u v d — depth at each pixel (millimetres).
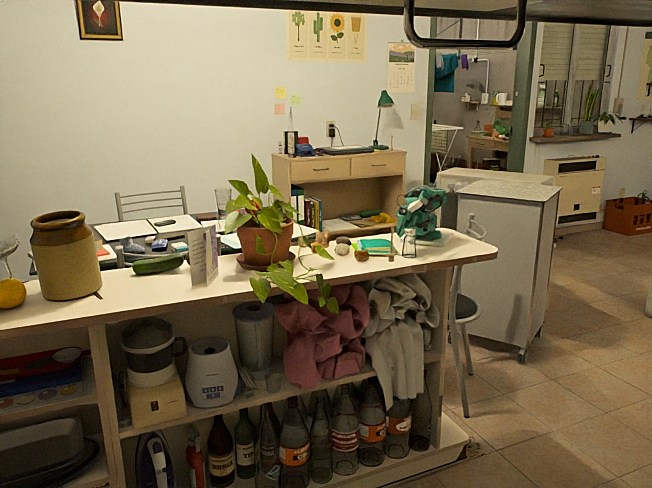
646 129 5327
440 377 1956
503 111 6394
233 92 3606
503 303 2832
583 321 3337
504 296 2820
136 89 3360
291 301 1884
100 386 1454
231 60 3548
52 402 1394
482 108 6774
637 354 2933
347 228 3859
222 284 1519
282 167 3628
